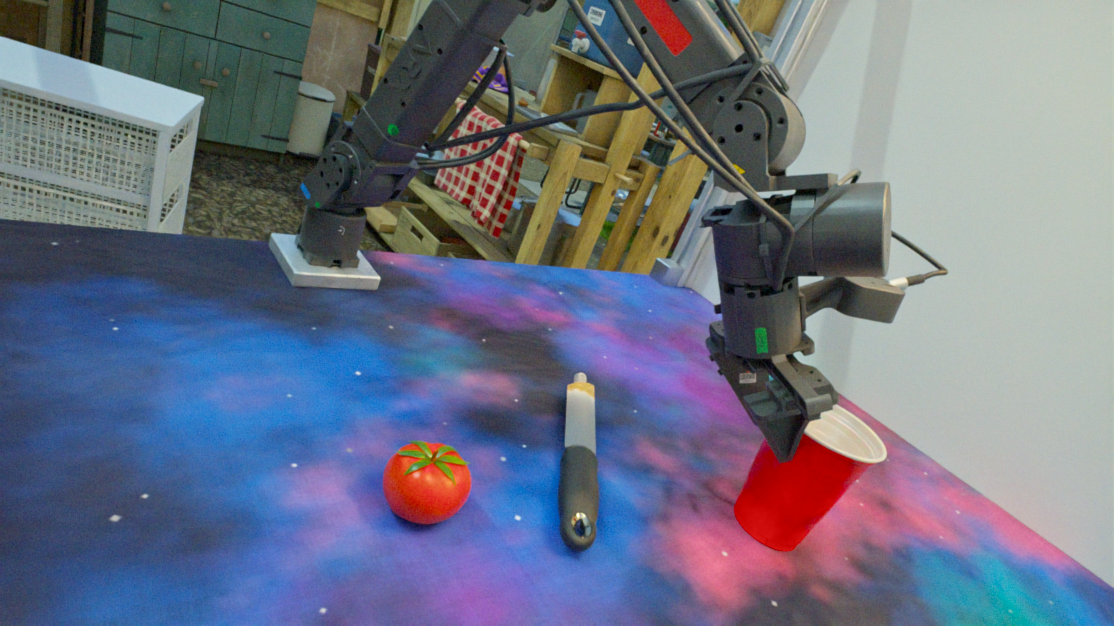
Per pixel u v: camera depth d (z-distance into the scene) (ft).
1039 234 2.559
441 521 1.444
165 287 1.856
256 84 10.142
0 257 1.701
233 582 1.135
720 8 1.346
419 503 1.338
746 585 1.631
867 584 1.825
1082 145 2.465
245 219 8.691
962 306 2.755
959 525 2.361
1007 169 2.645
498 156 6.868
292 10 9.897
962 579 2.036
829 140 3.211
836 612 1.666
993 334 2.668
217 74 9.764
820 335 3.222
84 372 1.448
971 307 2.730
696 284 3.793
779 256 1.402
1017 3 2.633
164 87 5.317
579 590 1.413
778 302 1.499
